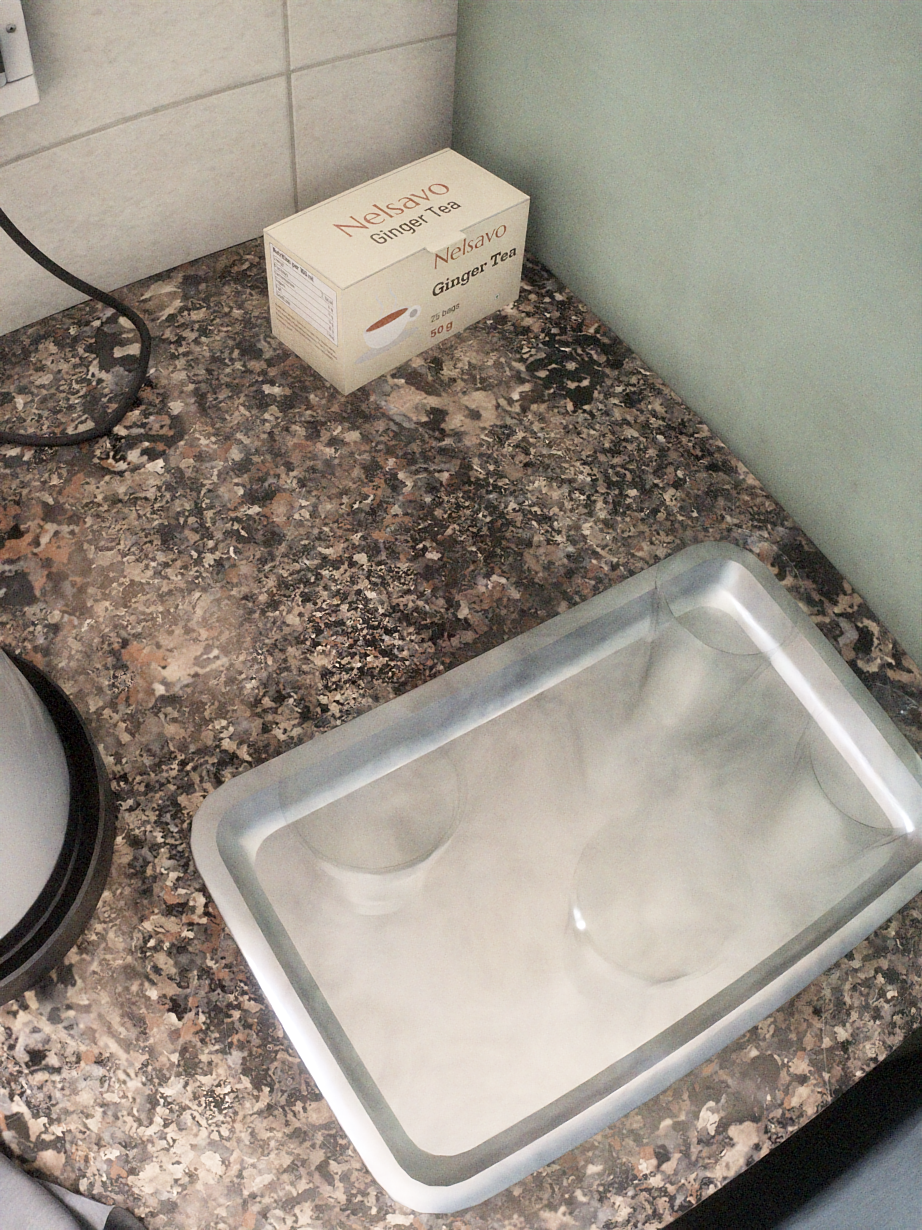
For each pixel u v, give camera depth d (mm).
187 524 533
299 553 522
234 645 494
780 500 538
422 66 610
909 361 407
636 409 574
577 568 515
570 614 474
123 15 487
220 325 615
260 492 544
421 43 594
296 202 654
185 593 510
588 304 624
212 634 497
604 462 552
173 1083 383
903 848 425
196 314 621
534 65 549
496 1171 343
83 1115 374
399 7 565
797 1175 486
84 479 551
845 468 478
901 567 468
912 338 400
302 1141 370
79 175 556
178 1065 387
